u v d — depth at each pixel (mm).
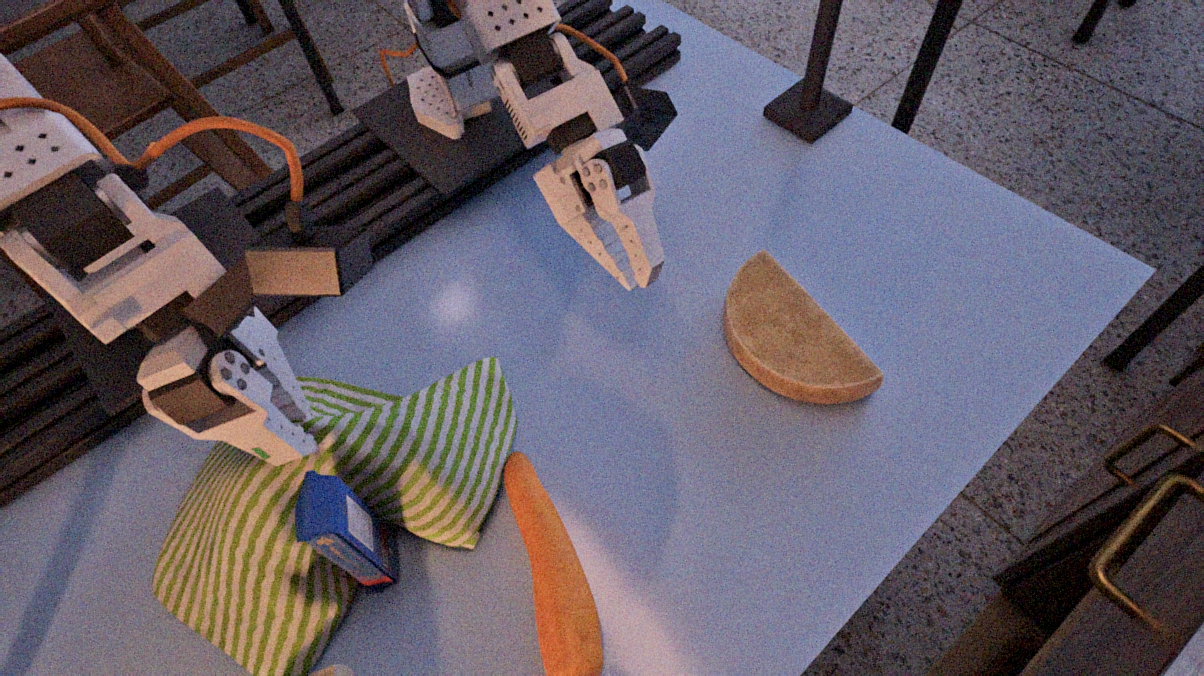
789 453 485
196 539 441
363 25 2228
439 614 444
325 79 1908
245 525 402
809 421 497
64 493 510
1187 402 922
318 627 427
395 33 2193
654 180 637
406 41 2164
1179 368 1382
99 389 513
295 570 414
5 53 974
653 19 770
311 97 2048
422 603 449
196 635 449
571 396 522
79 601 467
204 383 326
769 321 512
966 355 517
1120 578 561
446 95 596
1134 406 1346
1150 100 1785
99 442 528
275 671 426
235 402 341
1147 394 1357
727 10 2129
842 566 442
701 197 621
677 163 647
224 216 601
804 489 471
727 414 505
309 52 1834
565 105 439
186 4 2037
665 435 499
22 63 1264
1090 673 452
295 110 2021
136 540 487
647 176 454
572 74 445
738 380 519
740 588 439
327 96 1943
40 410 537
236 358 341
